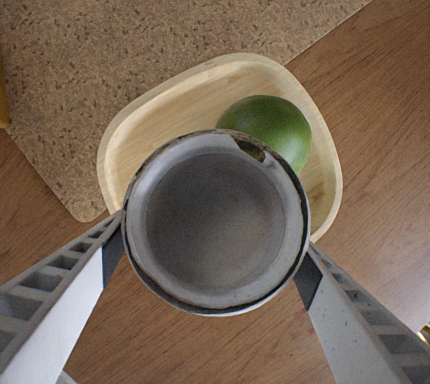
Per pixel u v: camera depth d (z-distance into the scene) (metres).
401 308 0.297
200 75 0.183
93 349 0.267
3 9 0.228
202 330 0.276
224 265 0.114
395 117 0.277
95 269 0.064
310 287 0.076
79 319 0.056
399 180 0.283
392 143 0.279
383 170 0.280
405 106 0.277
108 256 0.072
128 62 0.245
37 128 0.242
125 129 0.187
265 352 0.285
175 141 0.086
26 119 0.240
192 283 0.100
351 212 0.280
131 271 0.264
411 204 0.287
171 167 0.090
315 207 0.211
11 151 0.244
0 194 0.246
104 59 0.242
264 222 0.118
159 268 0.079
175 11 0.244
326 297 0.068
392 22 0.268
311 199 0.210
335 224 0.279
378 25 0.267
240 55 0.179
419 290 0.298
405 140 0.280
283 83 0.194
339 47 0.265
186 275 0.110
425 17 0.271
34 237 0.253
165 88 0.176
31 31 0.233
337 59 0.266
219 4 0.247
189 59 0.249
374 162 0.278
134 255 0.076
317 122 0.192
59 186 0.248
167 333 0.273
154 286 0.074
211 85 0.192
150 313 0.269
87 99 0.244
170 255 0.113
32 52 0.235
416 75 0.276
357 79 0.269
